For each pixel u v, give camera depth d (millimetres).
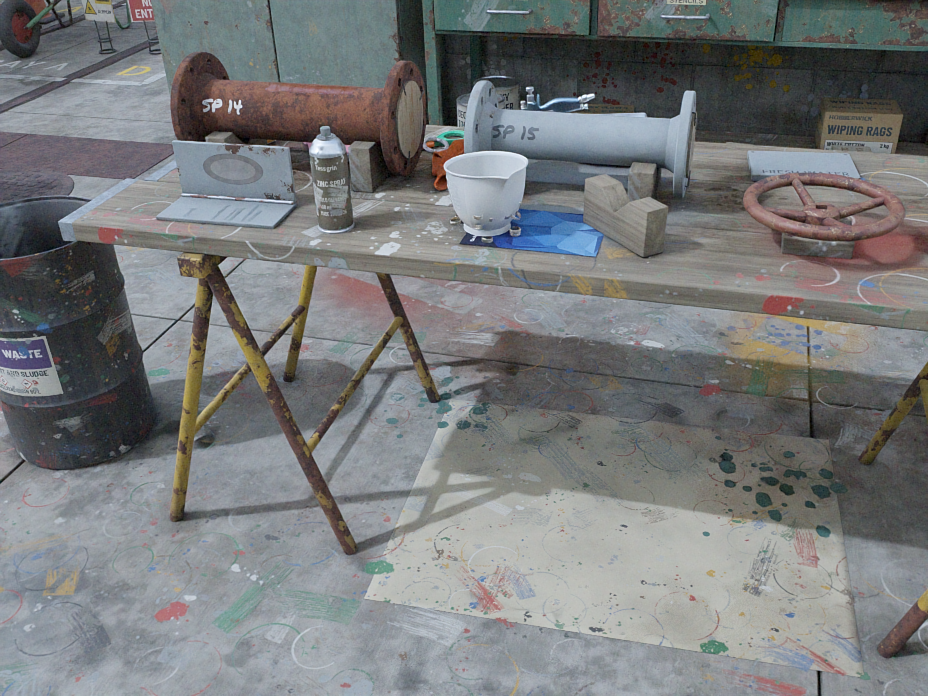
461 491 2225
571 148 1716
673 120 1673
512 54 3817
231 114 1867
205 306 1808
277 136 1878
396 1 3284
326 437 2427
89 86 5360
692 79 3668
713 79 3642
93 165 4224
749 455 2305
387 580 1986
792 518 2108
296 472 2308
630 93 3760
